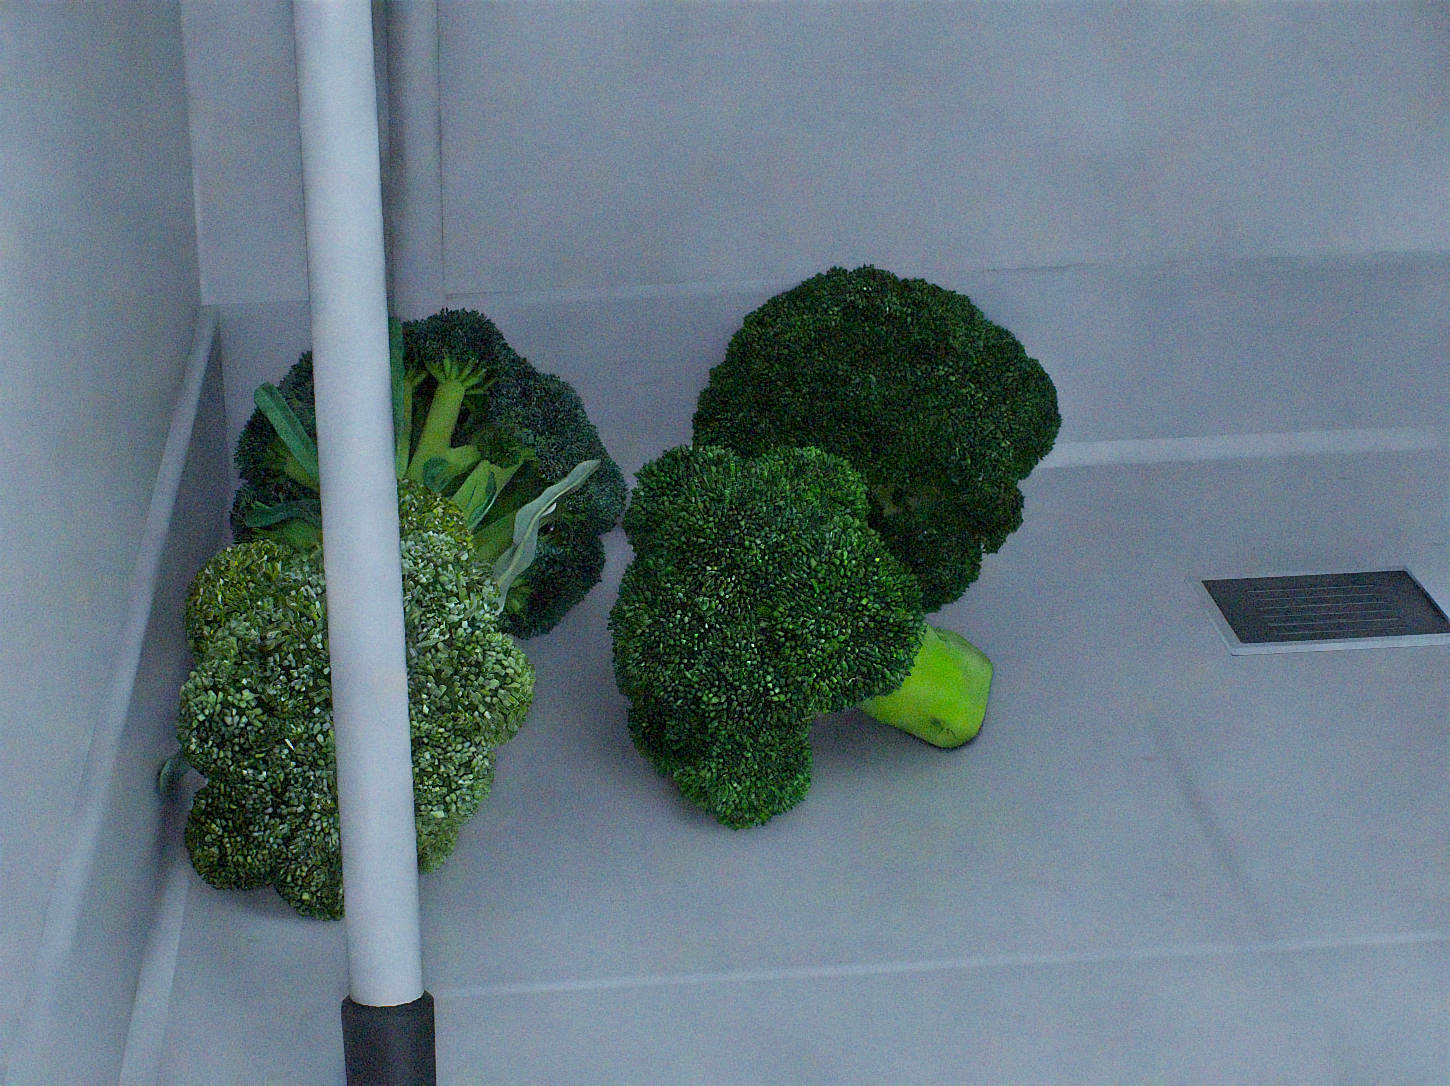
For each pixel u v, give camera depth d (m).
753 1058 1.130
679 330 1.708
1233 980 1.175
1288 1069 1.112
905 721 1.359
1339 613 1.515
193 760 1.241
